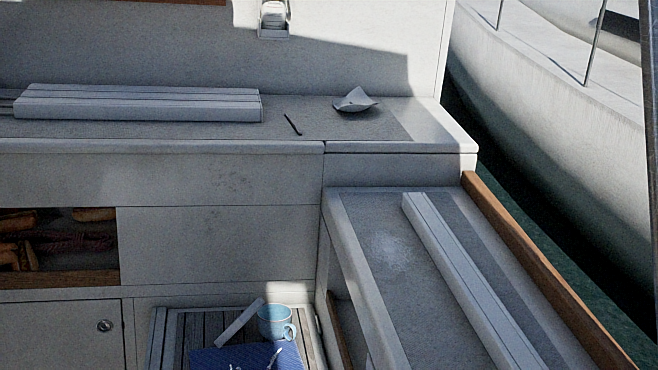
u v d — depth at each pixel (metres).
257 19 1.991
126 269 1.769
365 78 2.141
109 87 1.891
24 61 1.946
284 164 1.720
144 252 1.757
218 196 1.726
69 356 1.851
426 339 1.165
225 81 2.069
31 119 1.721
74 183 1.647
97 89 1.868
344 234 1.514
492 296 1.235
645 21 0.855
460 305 1.263
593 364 1.137
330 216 1.643
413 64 2.149
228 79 2.068
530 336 1.196
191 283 1.822
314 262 1.859
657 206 0.897
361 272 1.362
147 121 1.770
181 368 1.602
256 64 2.063
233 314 1.819
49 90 1.836
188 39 1.997
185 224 1.744
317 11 2.027
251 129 1.770
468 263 1.340
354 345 1.561
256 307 1.684
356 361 1.508
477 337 1.181
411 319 1.218
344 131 1.808
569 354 1.157
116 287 1.787
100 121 1.744
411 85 2.178
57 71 1.973
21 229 1.951
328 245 1.674
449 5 2.088
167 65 2.019
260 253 1.818
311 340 1.746
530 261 1.386
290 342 1.718
